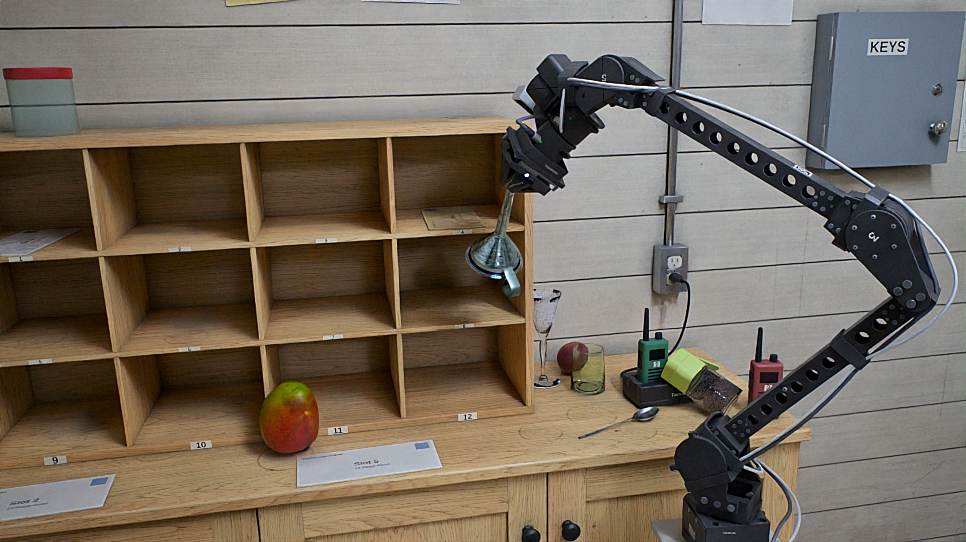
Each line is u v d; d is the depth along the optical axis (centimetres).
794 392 102.0
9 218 148.2
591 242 176.0
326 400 155.3
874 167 185.8
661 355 152.3
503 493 134.1
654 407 149.3
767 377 143.5
